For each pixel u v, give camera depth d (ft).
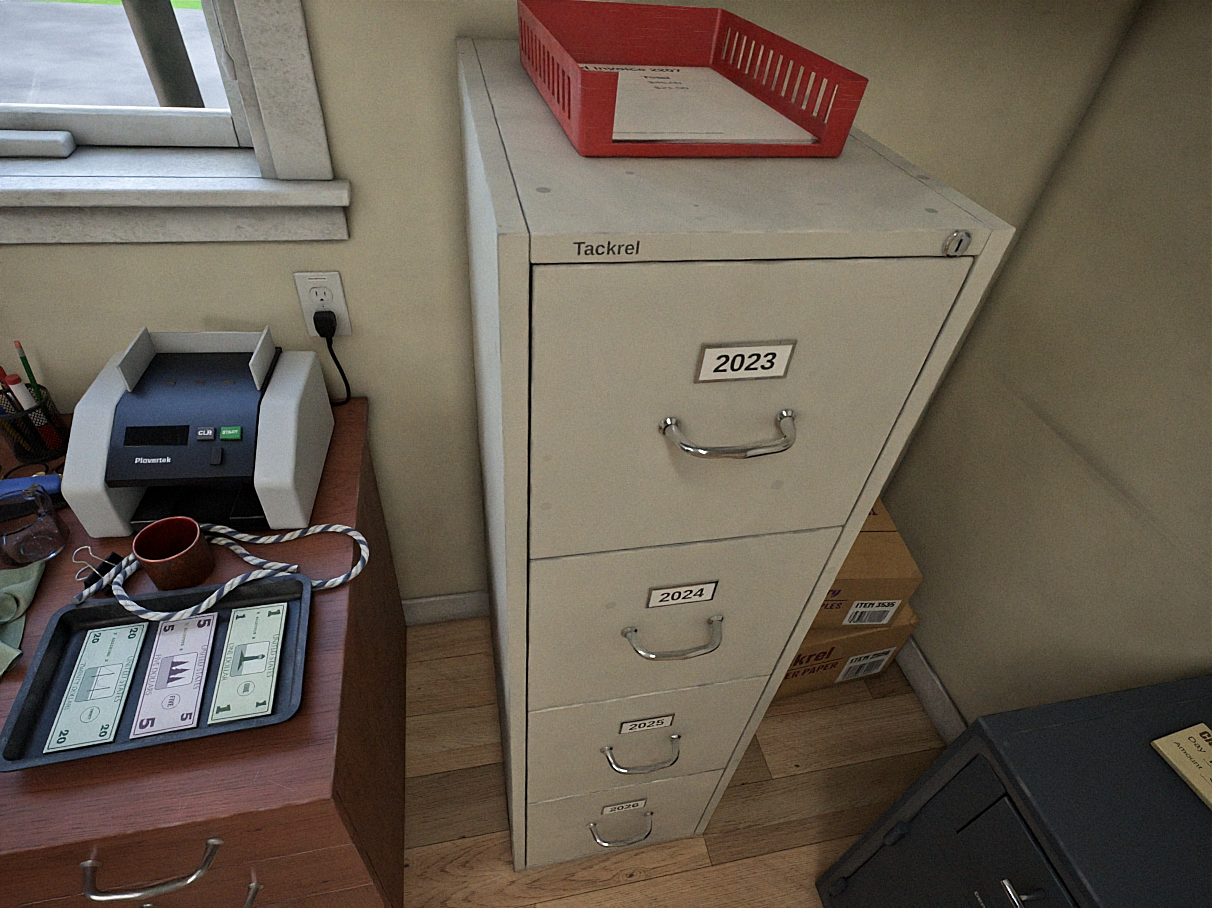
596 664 2.697
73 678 2.526
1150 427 3.481
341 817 2.600
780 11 3.046
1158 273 3.381
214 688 2.556
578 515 2.054
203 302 3.419
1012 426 4.353
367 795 3.149
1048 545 4.153
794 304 1.675
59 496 3.135
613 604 2.427
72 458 2.843
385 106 2.984
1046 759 2.682
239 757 2.381
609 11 2.533
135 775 2.309
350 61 2.842
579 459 1.892
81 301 3.292
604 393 1.746
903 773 4.982
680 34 2.642
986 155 3.753
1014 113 3.615
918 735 5.218
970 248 1.668
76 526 3.093
